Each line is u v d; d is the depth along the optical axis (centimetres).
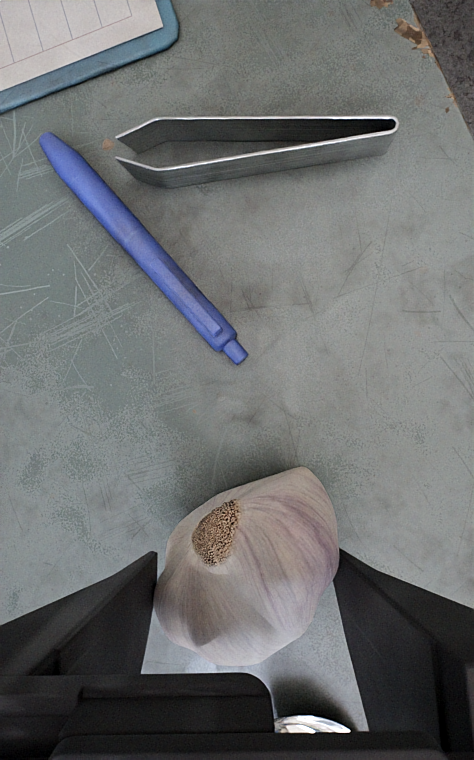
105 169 18.0
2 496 17.8
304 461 16.6
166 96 17.9
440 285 16.4
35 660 6.9
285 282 17.0
